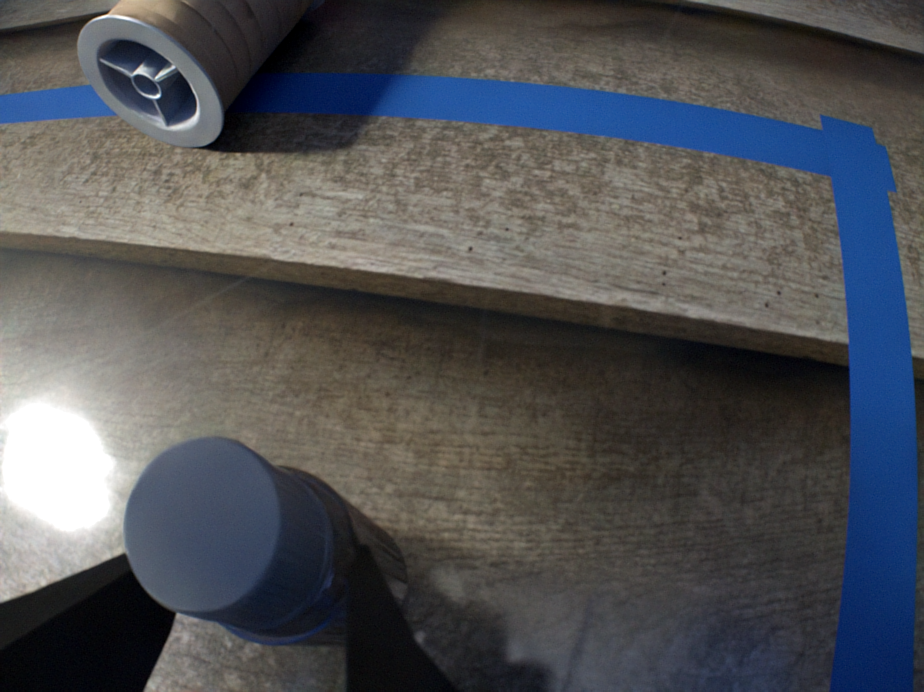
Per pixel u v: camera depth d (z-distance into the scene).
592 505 0.172
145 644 0.098
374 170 0.236
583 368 0.191
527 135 0.237
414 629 0.161
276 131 0.254
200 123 0.237
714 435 0.177
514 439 0.183
